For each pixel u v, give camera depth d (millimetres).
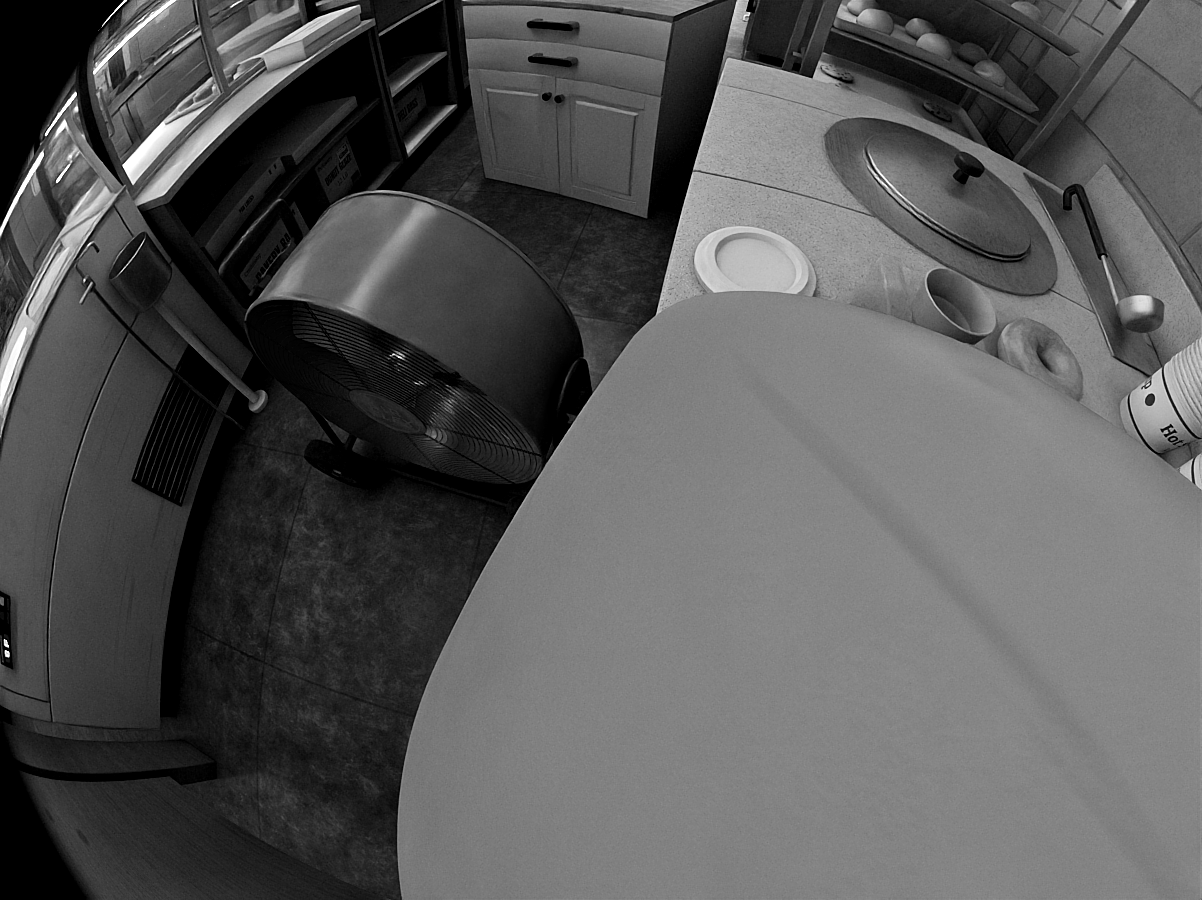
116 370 421
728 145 421
